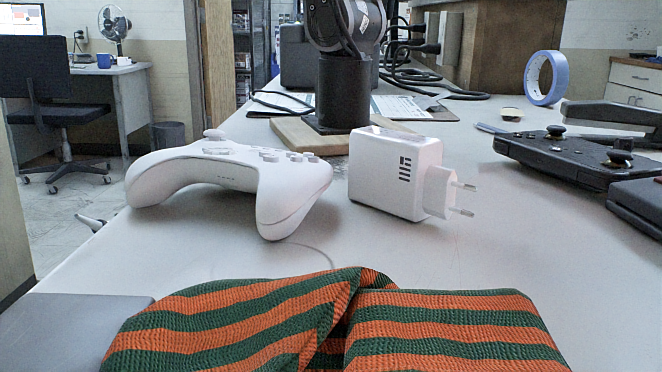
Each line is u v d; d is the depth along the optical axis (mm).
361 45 566
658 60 3022
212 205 394
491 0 938
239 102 5498
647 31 3517
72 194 3109
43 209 2867
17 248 1866
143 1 3564
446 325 205
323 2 533
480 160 532
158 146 3653
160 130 3591
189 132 3875
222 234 343
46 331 211
